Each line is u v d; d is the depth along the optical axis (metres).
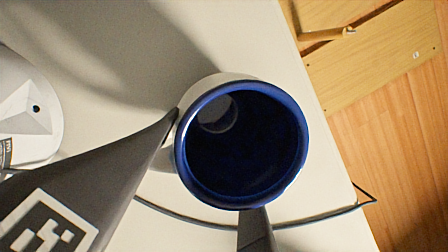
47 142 0.205
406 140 1.213
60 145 0.234
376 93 1.114
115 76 0.225
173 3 0.216
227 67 0.239
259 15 0.230
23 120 0.191
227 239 0.294
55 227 0.058
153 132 0.117
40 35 0.207
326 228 0.315
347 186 0.304
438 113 1.200
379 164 1.227
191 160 0.188
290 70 0.250
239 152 0.222
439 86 1.159
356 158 1.194
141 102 0.235
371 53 1.023
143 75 0.228
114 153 0.088
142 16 0.215
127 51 0.221
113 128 0.237
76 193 0.068
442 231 1.435
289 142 0.166
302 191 0.293
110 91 0.228
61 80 0.218
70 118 0.228
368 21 0.983
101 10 0.209
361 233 0.327
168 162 0.152
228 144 0.236
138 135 0.107
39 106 0.201
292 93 0.257
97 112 0.231
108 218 0.071
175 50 0.227
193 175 0.155
